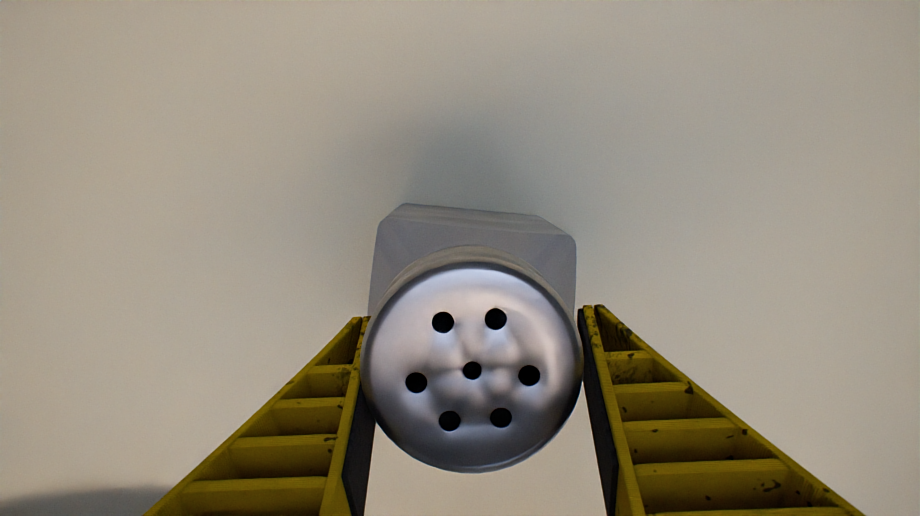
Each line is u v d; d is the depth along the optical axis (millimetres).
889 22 208
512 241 149
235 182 213
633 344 133
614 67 209
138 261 216
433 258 131
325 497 106
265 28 207
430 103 210
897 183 214
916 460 226
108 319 218
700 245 216
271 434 126
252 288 217
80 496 226
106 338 219
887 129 212
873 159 213
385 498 227
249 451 117
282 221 214
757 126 211
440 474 226
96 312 218
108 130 210
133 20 206
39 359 220
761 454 109
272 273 217
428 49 208
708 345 221
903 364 222
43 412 222
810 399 223
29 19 206
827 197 215
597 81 209
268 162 212
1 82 208
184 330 219
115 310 218
